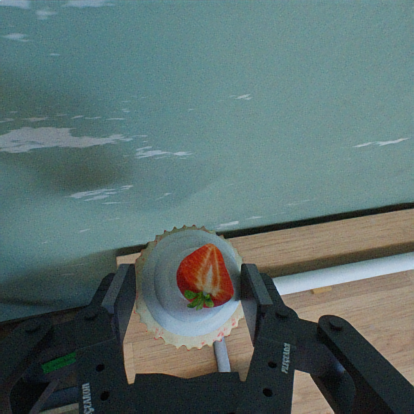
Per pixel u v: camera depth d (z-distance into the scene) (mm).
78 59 133
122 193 271
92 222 325
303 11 132
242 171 276
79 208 284
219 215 387
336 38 150
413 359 407
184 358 382
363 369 85
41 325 99
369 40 155
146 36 129
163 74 150
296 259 448
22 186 226
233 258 156
